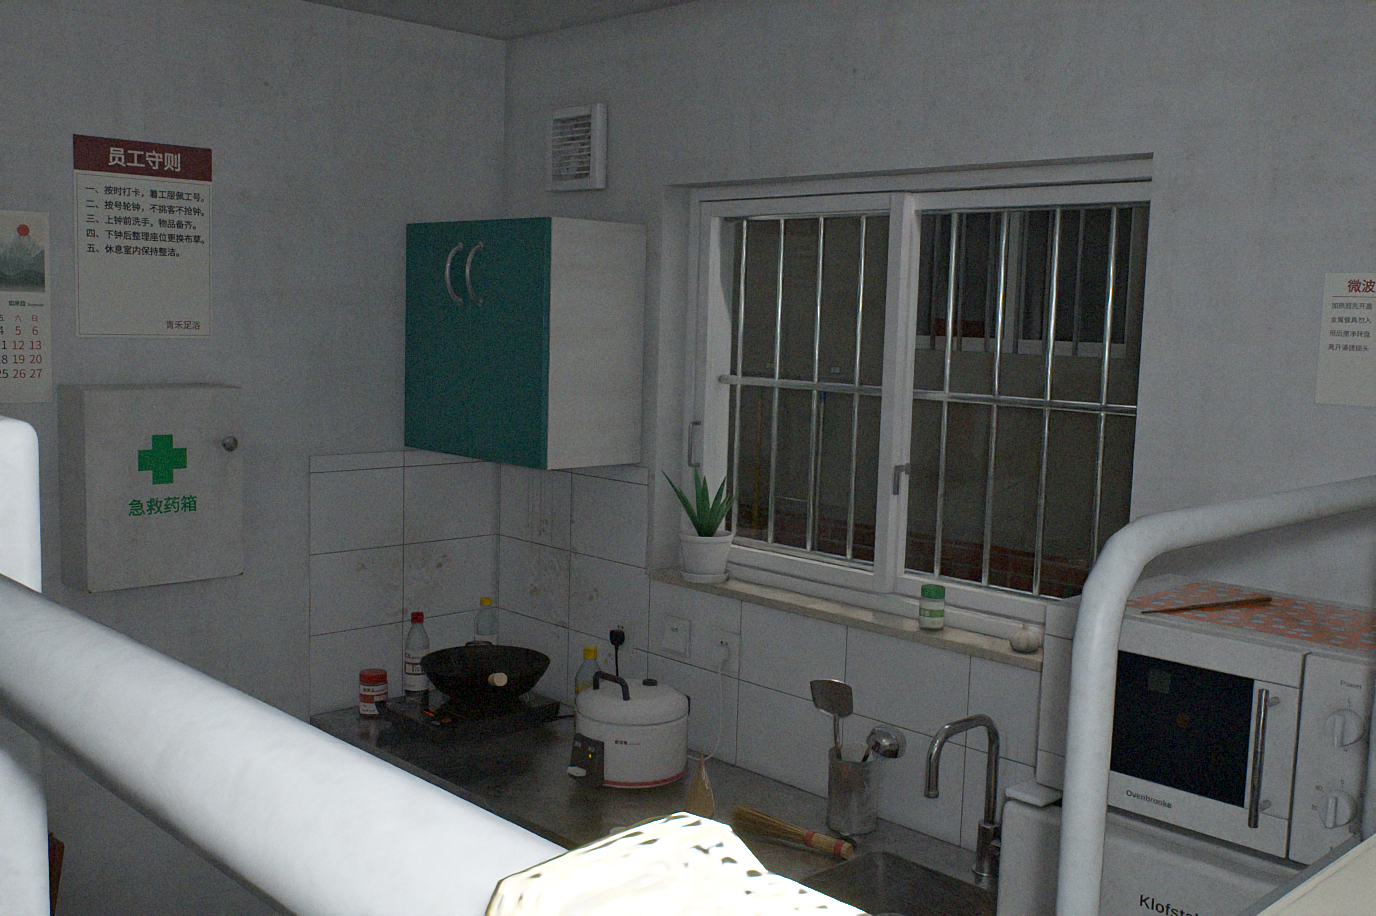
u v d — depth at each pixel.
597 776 2.796
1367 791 0.985
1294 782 1.608
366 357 3.294
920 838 2.617
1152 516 0.691
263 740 0.175
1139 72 2.244
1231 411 2.162
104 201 2.819
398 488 3.385
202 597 3.059
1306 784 1.588
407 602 3.437
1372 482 0.900
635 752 2.790
